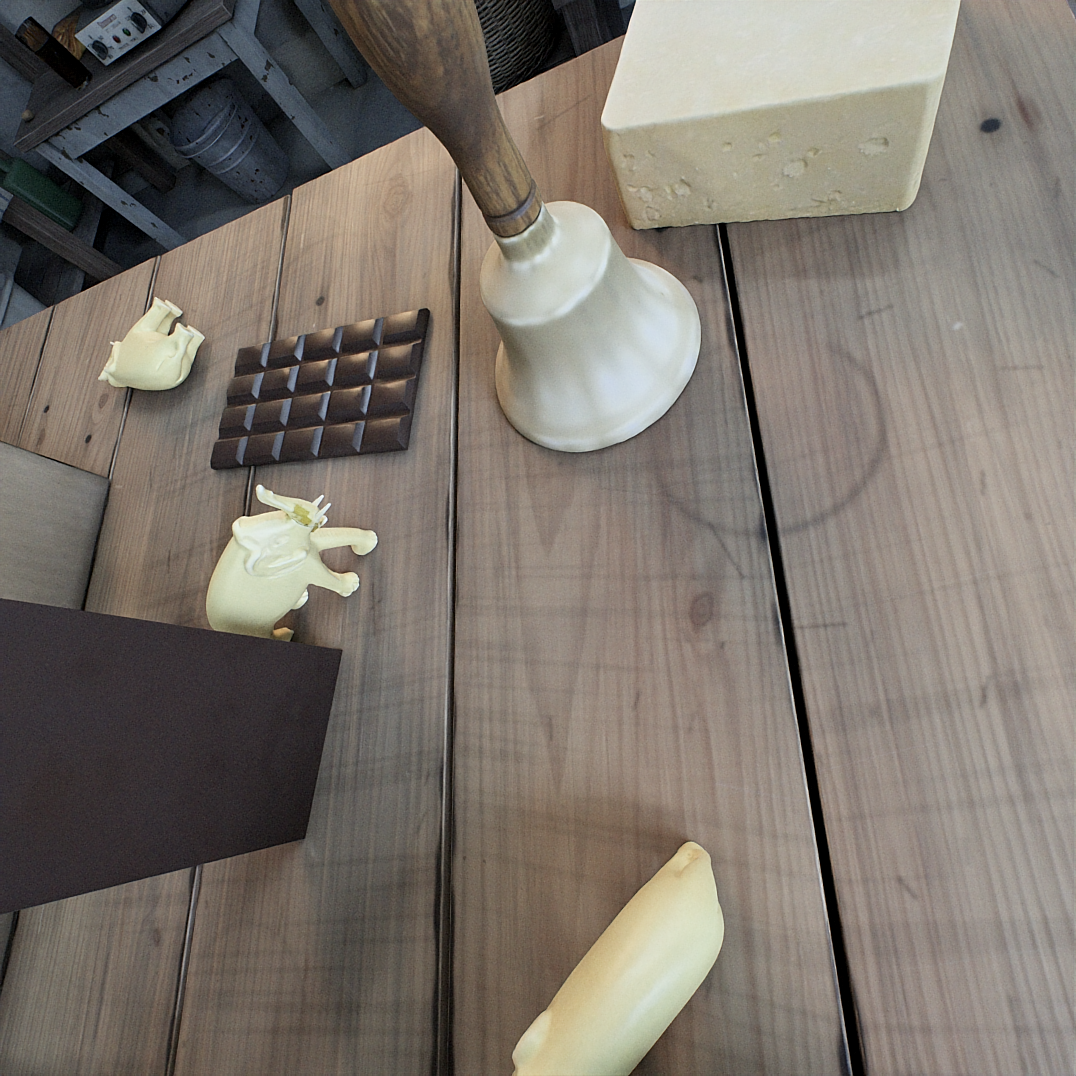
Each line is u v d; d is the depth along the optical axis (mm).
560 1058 117
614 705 183
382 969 189
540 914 175
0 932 257
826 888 216
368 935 194
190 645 172
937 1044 133
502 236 159
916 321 178
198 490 295
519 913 177
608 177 243
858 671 159
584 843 175
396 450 247
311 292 303
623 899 167
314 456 264
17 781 134
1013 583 150
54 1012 239
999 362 166
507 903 179
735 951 153
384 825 203
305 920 205
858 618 162
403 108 1790
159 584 287
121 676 155
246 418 288
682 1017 153
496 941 177
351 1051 186
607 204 240
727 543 182
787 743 161
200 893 226
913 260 183
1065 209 170
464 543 222
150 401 335
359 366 264
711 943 129
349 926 198
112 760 153
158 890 235
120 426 341
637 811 172
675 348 197
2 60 1894
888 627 159
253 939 211
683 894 133
